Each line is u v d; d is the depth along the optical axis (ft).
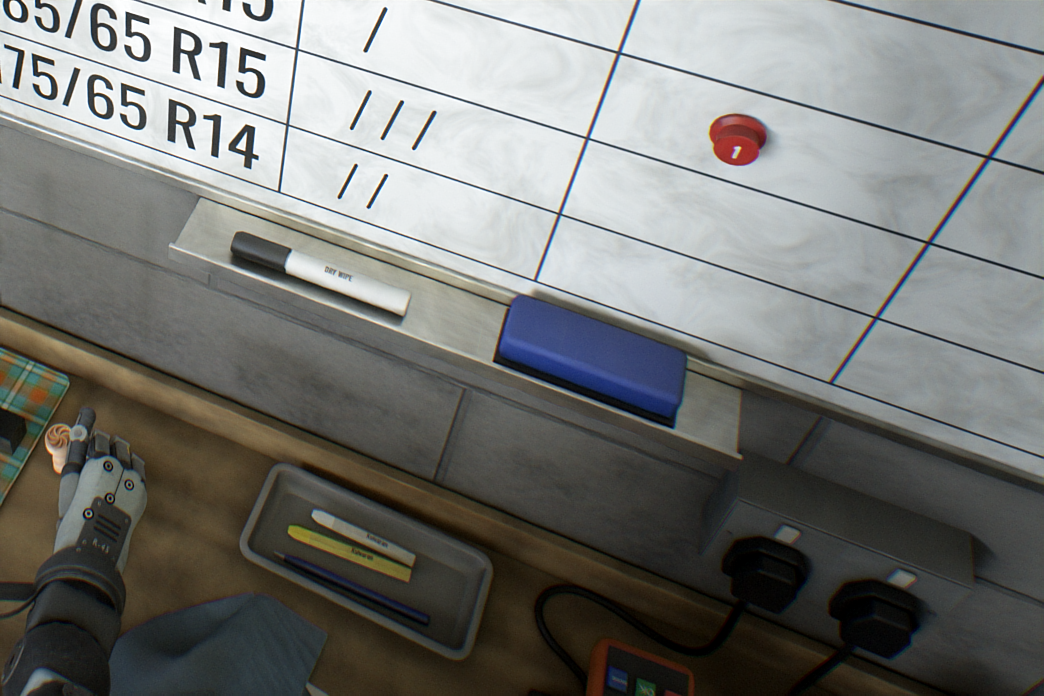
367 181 2.747
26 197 3.449
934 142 2.083
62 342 3.777
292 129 2.748
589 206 2.507
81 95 2.997
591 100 2.340
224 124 2.836
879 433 2.532
